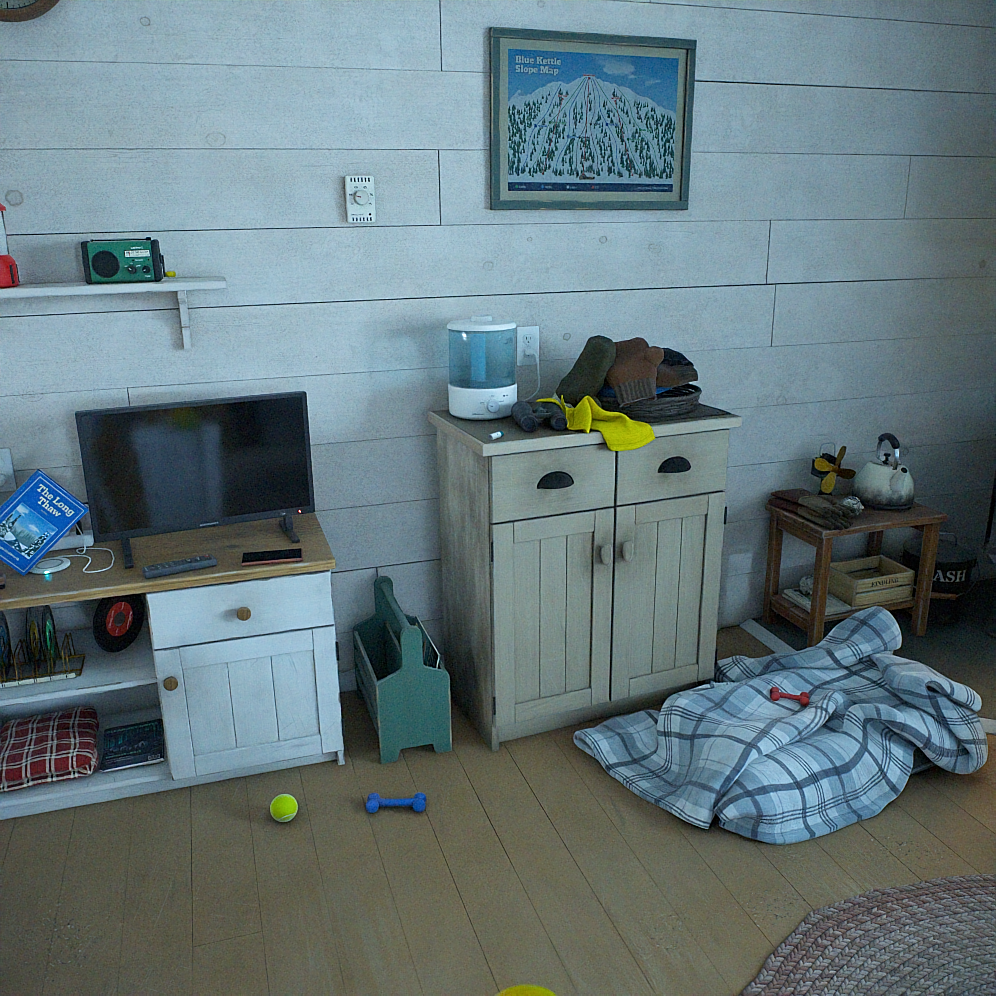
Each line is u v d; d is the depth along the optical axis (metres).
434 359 2.623
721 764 2.179
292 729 2.357
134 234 2.291
